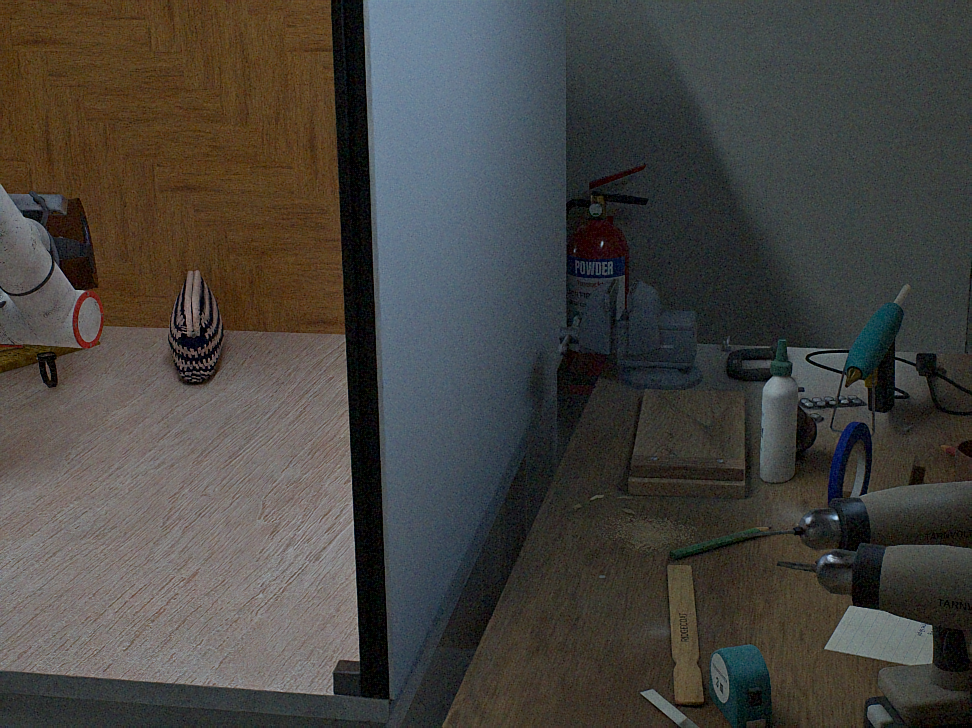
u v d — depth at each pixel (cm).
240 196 290.9
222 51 283.6
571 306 321.8
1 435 245.7
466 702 149.4
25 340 223.7
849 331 325.4
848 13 307.6
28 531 209.9
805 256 322.8
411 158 163.9
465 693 151.1
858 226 318.9
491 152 208.0
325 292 293.4
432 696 285.8
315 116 284.0
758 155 318.8
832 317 325.3
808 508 192.4
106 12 285.4
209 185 291.4
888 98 310.7
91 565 199.3
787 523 188.2
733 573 175.3
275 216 290.8
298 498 219.2
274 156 287.6
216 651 176.9
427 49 169.2
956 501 132.0
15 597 190.9
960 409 225.7
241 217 292.1
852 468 199.6
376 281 153.0
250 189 290.2
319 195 288.2
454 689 288.0
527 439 257.7
